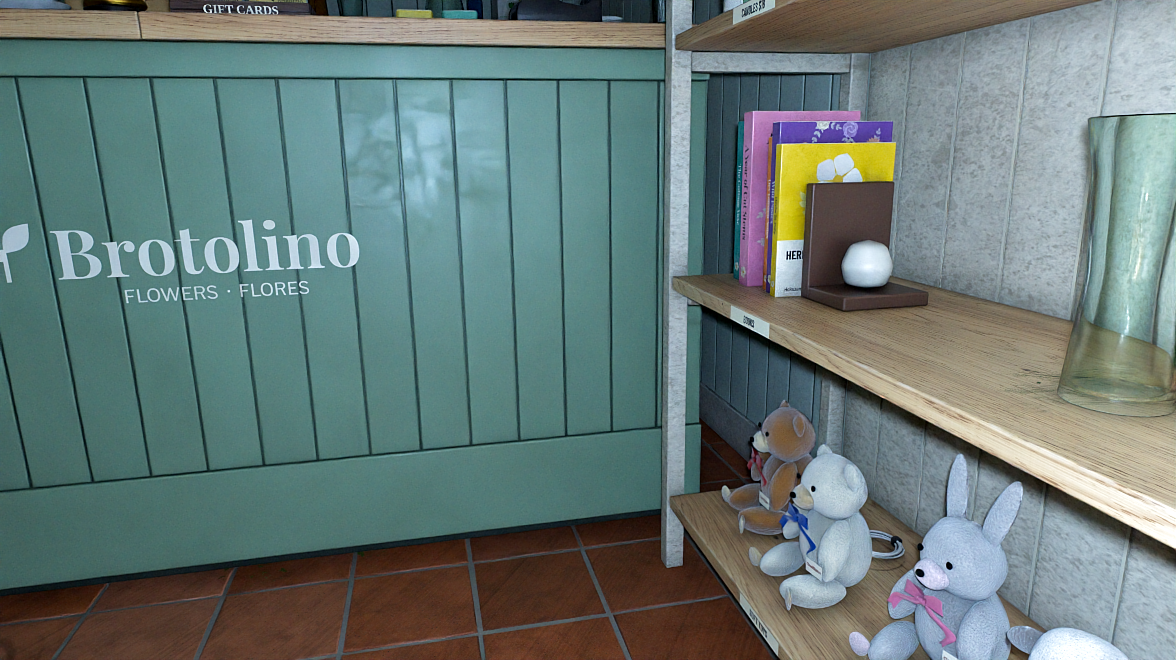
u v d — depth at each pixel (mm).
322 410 1262
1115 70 760
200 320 1186
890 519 1168
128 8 1084
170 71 1091
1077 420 527
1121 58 753
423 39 1144
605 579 1267
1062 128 827
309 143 1162
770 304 943
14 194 1089
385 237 1220
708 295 1026
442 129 1201
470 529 1367
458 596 1225
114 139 1102
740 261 1085
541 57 1202
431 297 1259
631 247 1317
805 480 951
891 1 754
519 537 1410
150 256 1149
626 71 1237
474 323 1286
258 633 1137
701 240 1344
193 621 1171
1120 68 755
